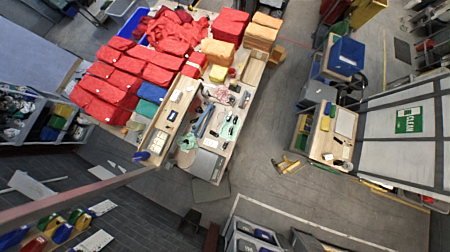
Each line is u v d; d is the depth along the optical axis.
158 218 1.674
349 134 1.383
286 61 2.515
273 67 2.422
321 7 2.767
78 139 2.090
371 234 1.777
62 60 1.779
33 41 1.401
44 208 0.295
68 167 1.729
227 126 1.310
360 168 1.214
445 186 0.610
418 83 0.913
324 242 1.784
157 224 1.569
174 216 1.842
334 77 1.854
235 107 1.358
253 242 1.466
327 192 1.957
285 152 2.117
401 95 1.044
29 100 1.407
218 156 1.175
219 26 1.314
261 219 1.891
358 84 1.892
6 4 2.242
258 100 2.333
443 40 2.361
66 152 2.007
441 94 0.741
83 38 2.794
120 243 1.128
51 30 2.928
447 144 0.658
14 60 1.314
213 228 1.765
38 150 1.641
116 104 1.146
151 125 0.954
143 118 1.345
